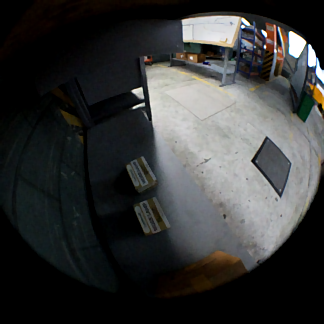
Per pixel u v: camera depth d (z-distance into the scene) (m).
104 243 0.262
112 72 0.841
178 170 0.529
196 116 1.112
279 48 2.398
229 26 1.025
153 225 0.278
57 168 0.312
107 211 0.380
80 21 0.160
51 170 0.267
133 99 1.138
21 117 0.167
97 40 0.222
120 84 0.946
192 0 0.129
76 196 0.343
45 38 0.124
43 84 0.202
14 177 0.076
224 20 1.056
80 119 0.828
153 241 0.273
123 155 0.629
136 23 0.234
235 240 0.182
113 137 0.747
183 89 1.627
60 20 0.092
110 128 0.823
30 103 0.225
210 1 0.111
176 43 0.330
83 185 0.459
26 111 0.198
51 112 0.391
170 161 0.574
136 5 0.167
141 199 0.431
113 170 0.555
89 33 0.195
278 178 0.410
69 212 0.233
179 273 0.106
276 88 1.913
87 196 0.434
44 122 0.315
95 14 0.157
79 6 0.081
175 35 0.306
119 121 0.878
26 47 0.077
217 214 0.322
